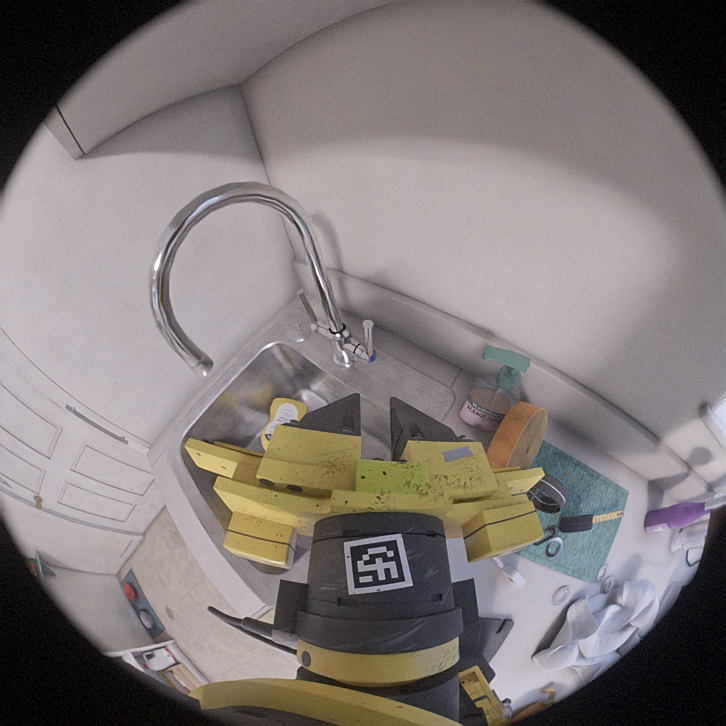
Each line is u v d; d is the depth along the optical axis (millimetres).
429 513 71
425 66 99
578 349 228
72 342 179
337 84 154
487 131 132
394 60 104
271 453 91
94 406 242
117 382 285
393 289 412
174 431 402
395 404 159
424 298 378
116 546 609
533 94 71
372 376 427
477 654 99
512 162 143
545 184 137
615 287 143
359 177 270
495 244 228
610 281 145
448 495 73
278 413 552
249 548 69
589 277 164
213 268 386
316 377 528
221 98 181
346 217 347
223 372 487
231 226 371
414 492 74
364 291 439
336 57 116
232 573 231
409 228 293
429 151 188
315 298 587
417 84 123
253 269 465
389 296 404
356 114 187
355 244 385
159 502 992
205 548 256
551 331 247
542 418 251
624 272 125
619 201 87
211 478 407
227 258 401
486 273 265
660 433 145
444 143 170
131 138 116
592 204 113
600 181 91
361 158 242
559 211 146
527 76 58
